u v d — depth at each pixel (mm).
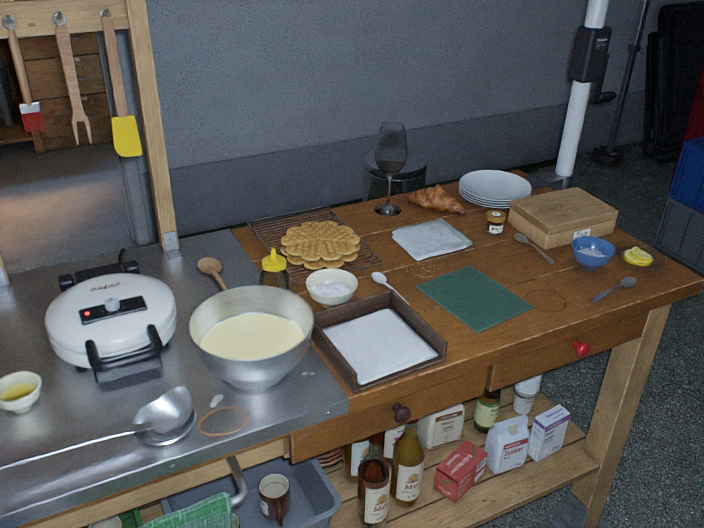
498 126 3954
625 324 1486
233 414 1098
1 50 4458
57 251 3202
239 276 1447
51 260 3132
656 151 4225
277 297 1213
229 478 1622
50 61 3945
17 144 4301
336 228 1550
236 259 1506
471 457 1685
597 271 1500
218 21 2938
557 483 1721
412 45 3437
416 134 3710
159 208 1468
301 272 1428
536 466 1767
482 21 3560
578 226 1584
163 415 1074
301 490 1675
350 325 1293
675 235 3243
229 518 1058
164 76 2947
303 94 3292
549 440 1757
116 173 3964
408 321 1302
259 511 1623
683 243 3213
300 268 1482
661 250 3343
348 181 3655
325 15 3147
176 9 2835
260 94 3190
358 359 1208
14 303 1345
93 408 1102
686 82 4144
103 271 1301
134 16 1257
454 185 1866
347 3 3168
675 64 4066
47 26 1208
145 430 1055
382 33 3327
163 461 1012
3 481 973
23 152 4195
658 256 1562
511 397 1987
